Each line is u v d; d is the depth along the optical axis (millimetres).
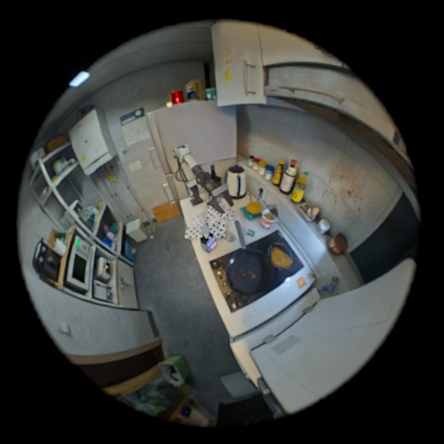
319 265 466
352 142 171
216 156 829
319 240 445
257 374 218
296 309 423
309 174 485
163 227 1883
